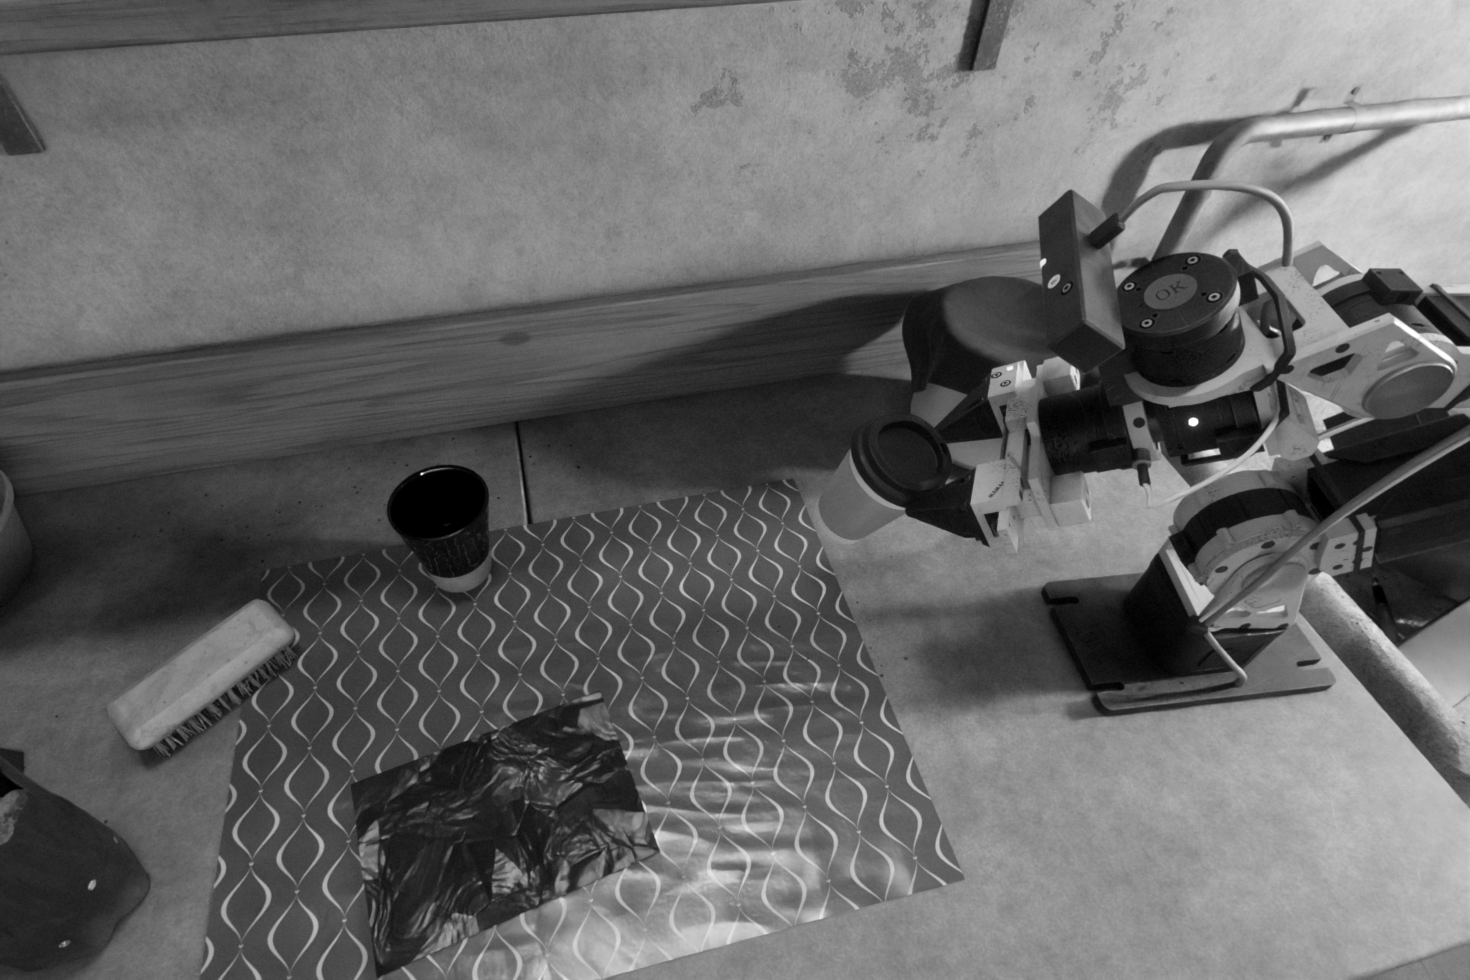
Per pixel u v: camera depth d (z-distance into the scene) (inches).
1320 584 33.66
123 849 21.66
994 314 31.42
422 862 22.75
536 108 26.76
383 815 23.61
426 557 26.83
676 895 22.36
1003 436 22.86
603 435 34.61
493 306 31.92
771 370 36.44
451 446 34.04
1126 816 24.02
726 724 25.77
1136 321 17.51
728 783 24.49
